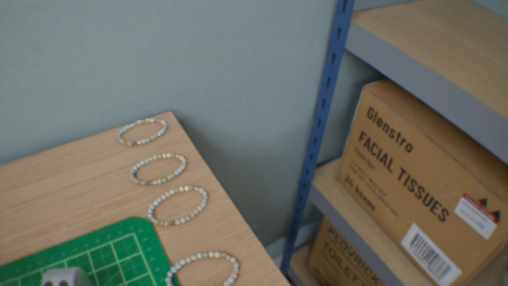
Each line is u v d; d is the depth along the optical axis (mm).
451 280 589
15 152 453
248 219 894
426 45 522
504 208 465
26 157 442
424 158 582
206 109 596
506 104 414
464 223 536
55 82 429
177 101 554
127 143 467
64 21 391
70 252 343
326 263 979
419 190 609
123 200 401
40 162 437
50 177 419
